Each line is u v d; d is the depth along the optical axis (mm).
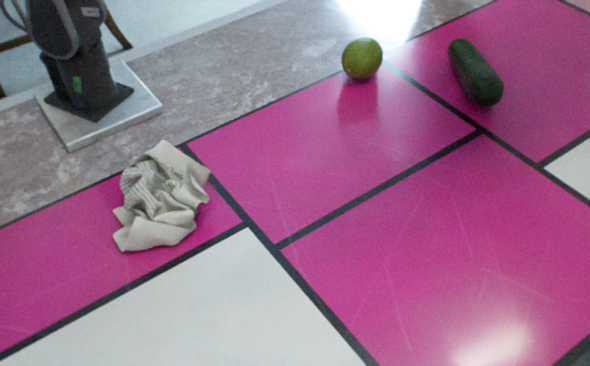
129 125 817
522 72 873
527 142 769
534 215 683
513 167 738
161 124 822
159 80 894
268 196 719
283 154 770
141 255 664
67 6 728
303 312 605
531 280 622
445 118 808
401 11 1007
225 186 733
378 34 960
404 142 777
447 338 579
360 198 711
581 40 925
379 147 772
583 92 836
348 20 993
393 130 794
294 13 1015
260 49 942
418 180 728
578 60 889
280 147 779
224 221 694
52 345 590
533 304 602
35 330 602
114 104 825
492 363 559
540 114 806
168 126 819
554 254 644
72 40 722
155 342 588
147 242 657
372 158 758
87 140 792
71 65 765
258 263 650
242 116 826
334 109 830
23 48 2270
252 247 666
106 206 717
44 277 648
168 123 823
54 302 625
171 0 2484
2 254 672
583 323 585
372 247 660
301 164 756
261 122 816
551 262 637
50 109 831
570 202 695
